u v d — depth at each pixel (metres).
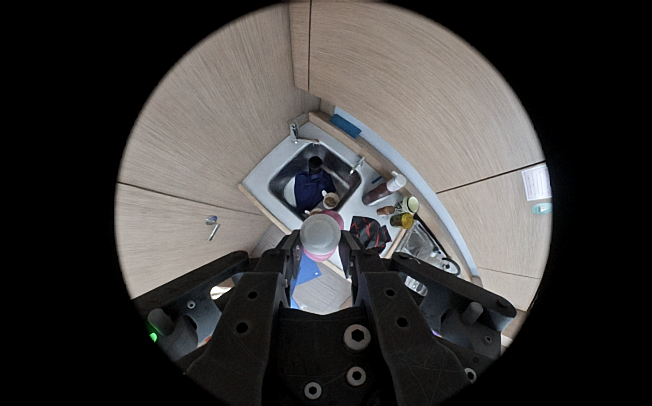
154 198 0.120
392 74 0.138
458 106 0.106
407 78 0.129
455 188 0.252
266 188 0.487
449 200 0.298
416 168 0.317
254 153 0.421
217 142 0.238
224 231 0.554
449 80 0.081
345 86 0.224
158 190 0.128
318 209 0.616
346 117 0.495
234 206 0.524
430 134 0.201
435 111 0.150
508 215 0.134
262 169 0.491
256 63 0.138
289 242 0.066
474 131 0.115
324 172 0.710
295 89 0.312
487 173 0.143
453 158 0.198
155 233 0.148
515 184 0.090
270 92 0.253
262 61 0.143
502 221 0.158
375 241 0.500
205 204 0.326
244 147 0.351
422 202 0.573
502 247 0.185
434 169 0.268
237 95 0.181
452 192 0.269
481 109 0.076
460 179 0.219
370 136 0.515
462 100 0.092
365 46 0.105
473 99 0.075
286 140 0.522
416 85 0.131
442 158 0.224
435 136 0.195
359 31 0.077
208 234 0.429
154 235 0.145
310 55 0.164
